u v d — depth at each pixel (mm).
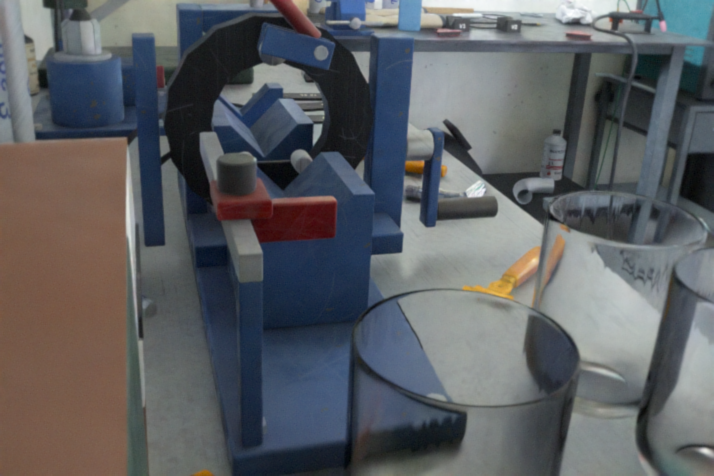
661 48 2484
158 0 2706
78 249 130
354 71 636
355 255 530
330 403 458
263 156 684
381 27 2370
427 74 3090
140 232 736
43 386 93
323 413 448
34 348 100
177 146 620
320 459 425
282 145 684
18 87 836
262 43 586
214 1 2760
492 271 689
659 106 2581
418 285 656
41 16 2060
